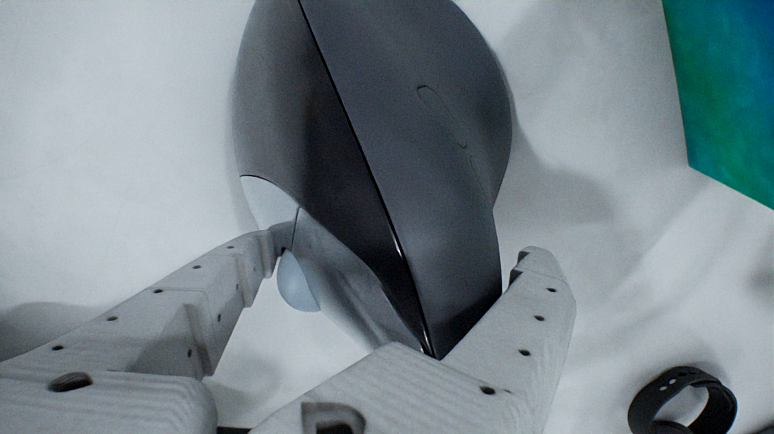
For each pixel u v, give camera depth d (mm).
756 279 178
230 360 175
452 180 85
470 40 126
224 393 181
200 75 133
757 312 186
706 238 168
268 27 108
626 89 143
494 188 127
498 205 156
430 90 98
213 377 178
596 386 194
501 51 136
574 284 172
